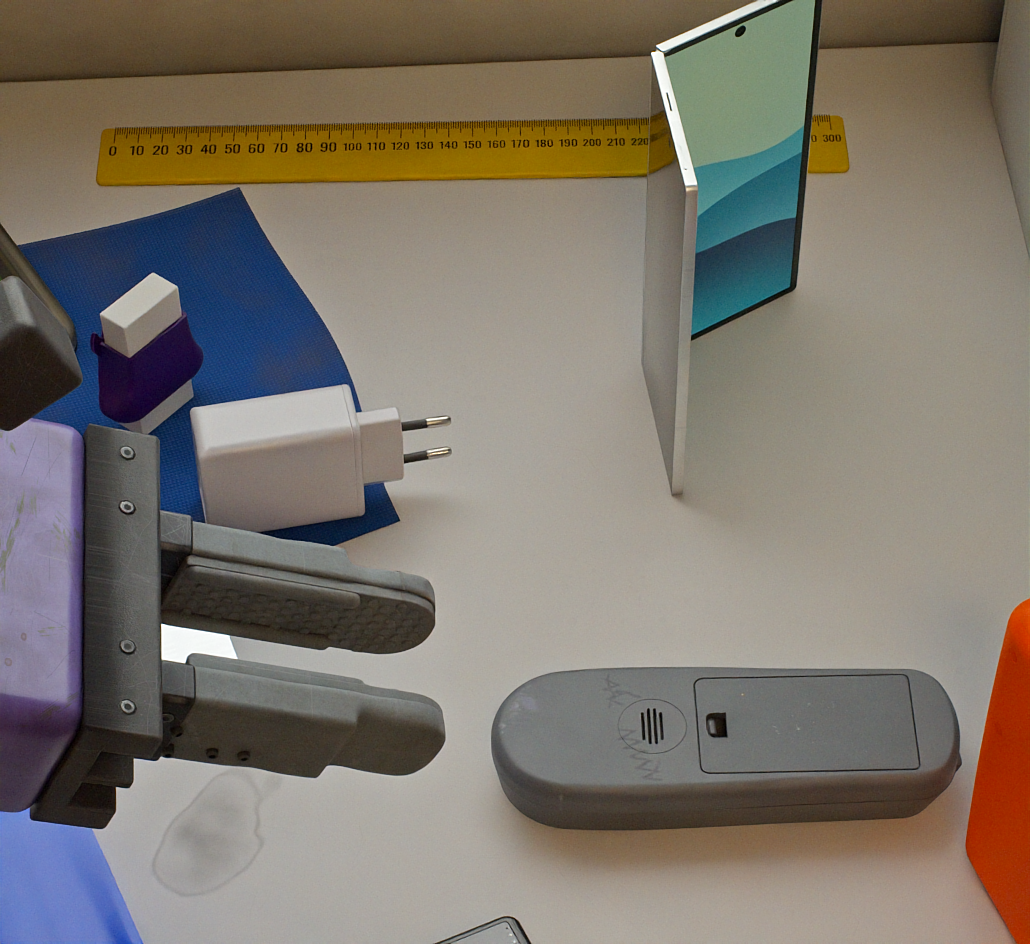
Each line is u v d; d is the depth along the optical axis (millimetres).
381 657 1019
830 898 950
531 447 1086
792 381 1107
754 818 962
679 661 1017
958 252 1154
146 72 1235
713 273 1100
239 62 1233
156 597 726
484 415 1097
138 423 1084
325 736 743
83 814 729
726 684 976
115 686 706
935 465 1077
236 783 984
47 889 895
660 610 1032
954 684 1008
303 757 751
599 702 972
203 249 1159
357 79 1229
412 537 1057
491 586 1041
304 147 1196
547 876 957
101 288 1144
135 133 1203
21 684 694
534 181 1184
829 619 1029
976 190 1178
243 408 1030
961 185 1180
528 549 1052
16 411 670
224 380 1109
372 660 1019
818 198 1176
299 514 1050
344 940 941
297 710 736
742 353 1117
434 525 1060
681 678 978
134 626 718
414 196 1179
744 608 1032
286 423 1025
